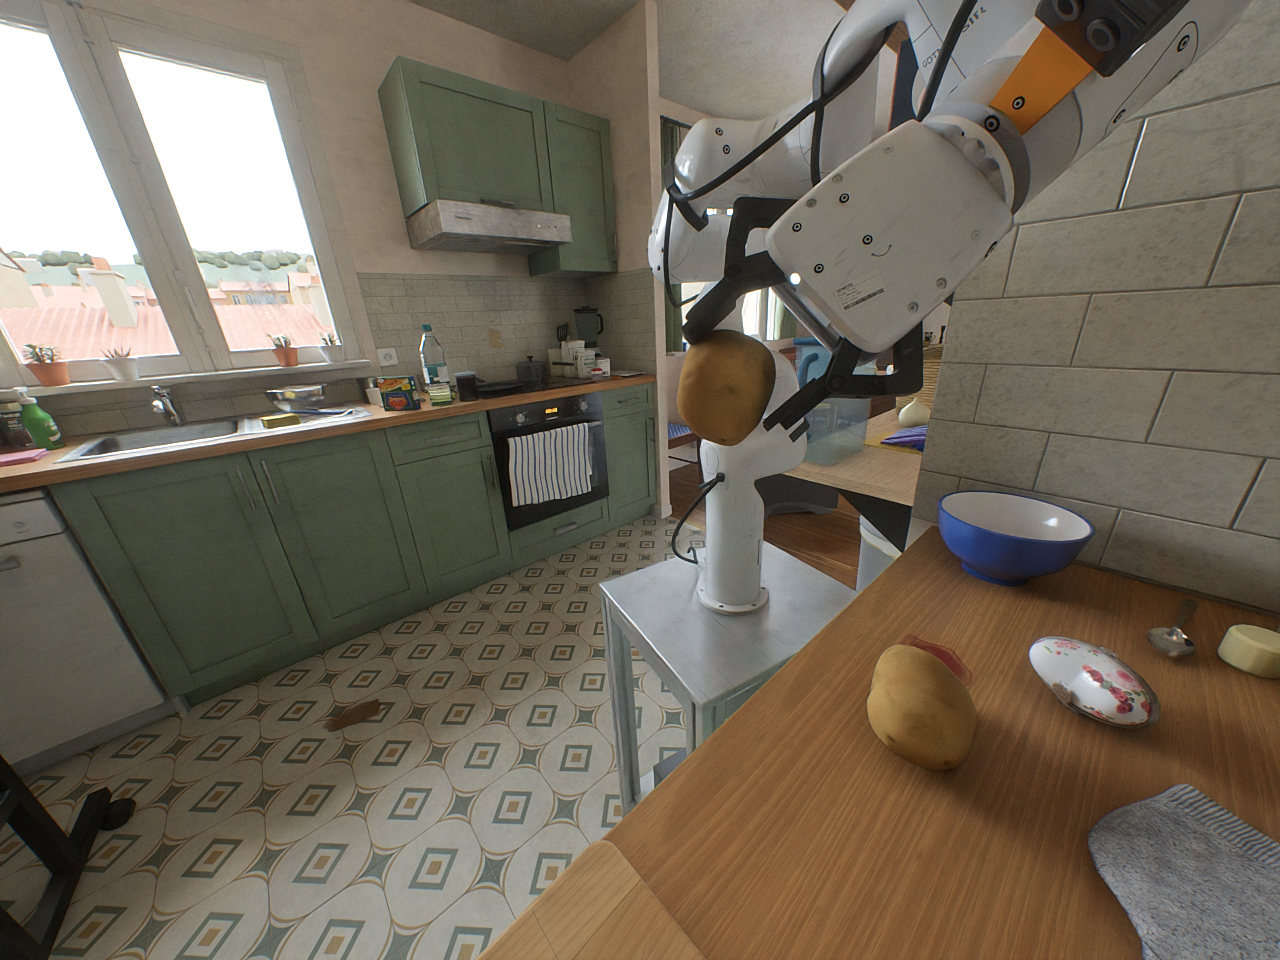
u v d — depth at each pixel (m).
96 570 1.251
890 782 0.288
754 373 0.268
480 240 1.895
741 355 0.269
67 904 0.929
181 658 1.406
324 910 0.957
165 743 1.373
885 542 1.363
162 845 1.096
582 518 2.378
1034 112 0.202
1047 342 0.487
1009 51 0.219
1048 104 0.197
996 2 0.248
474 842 1.069
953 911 0.225
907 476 0.804
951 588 0.481
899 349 0.255
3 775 0.881
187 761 1.311
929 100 0.253
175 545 1.338
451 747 1.314
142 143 1.459
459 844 1.067
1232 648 0.362
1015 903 0.227
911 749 0.280
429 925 0.924
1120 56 0.165
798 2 1.941
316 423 1.525
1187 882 0.222
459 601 2.014
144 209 1.487
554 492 2.105
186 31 1.468
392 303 2.042
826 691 0.359
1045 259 0.470
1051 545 0.422
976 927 0.219
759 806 0.278
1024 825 0.261
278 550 1.506
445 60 1.957
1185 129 0.384
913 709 0.283
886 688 0.302
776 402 0.681
